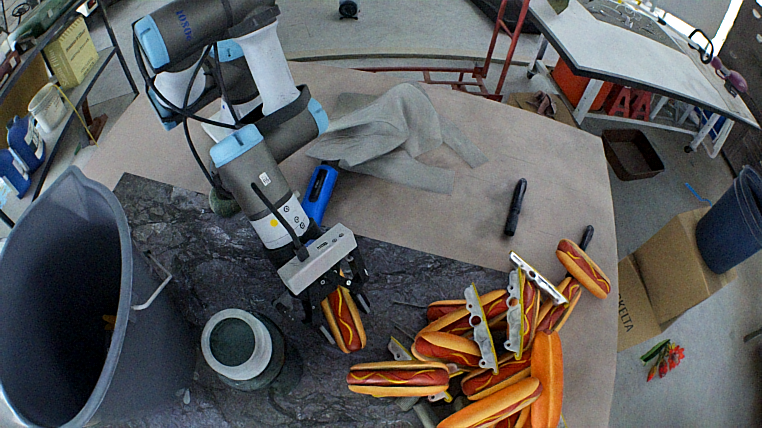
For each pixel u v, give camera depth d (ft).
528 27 7.959
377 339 1.693
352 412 1.511
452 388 1.585
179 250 1.855
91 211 1.127
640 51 3.848
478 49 7.471
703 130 5.721
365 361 1.637
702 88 3.772
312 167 2.182
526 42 7.936
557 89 5.962
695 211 2.925
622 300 3.918
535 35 8.232
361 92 2.551
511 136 2.416
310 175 2.151
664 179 5.957
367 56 6.937
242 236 1.924
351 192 2.103
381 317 1.749
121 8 9.697
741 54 4.719
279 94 1.432
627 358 4.135
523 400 1.264
